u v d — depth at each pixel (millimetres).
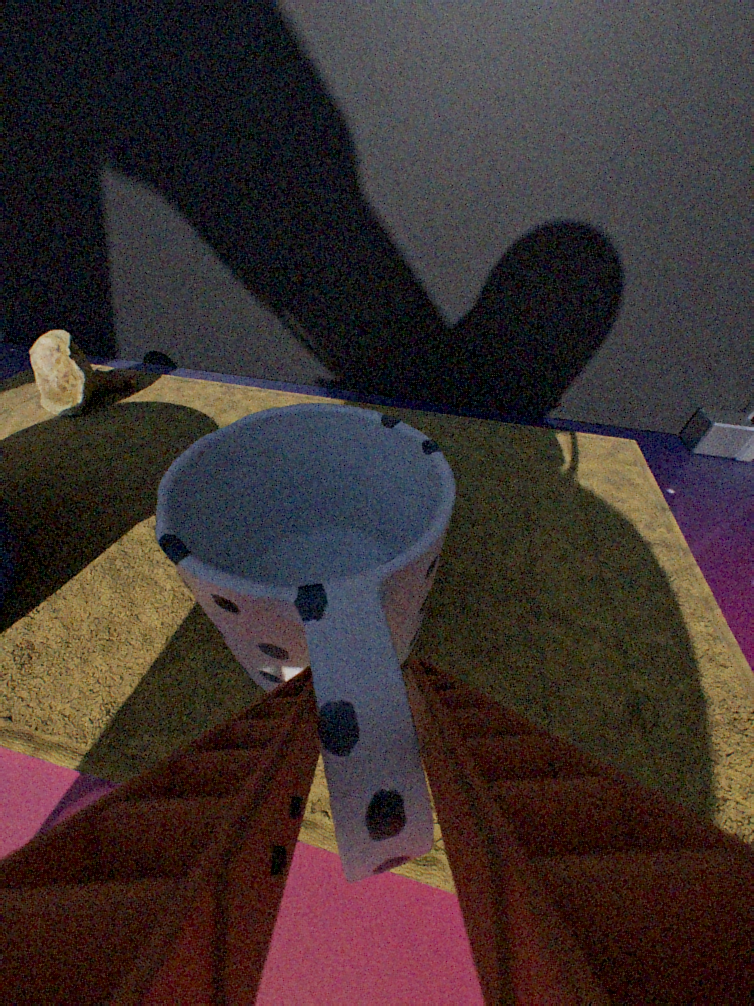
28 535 196
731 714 142
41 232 306
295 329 313
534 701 143
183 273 302
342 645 76
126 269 311
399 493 156
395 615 106
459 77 197
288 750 50
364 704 71
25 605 166
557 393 299
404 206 239
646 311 248
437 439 277
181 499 115
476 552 197
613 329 259
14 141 266
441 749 50
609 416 302
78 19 216
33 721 133
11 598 169
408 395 330
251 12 198
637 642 162
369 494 170
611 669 153
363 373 326
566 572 189
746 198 203
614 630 166
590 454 268
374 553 186
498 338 281
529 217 229
